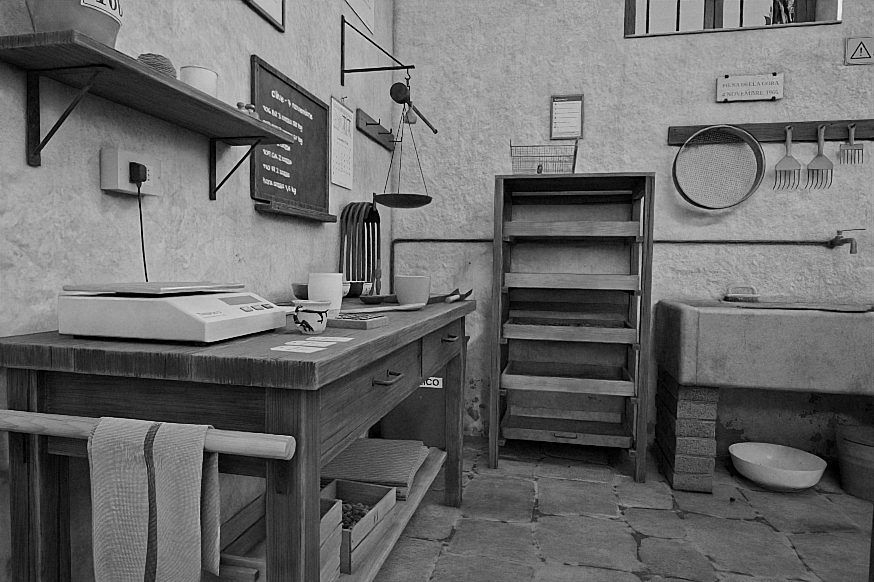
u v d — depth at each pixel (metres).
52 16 0.920
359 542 1.358
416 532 1.974
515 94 2.992
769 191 2.738
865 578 1.712
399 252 3.175
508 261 2.971
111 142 1.197
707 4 3.030
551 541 1.923
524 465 2.660
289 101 1.944
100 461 0.800
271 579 0.841
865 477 2.297
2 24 0.956
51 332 1.026
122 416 0.911
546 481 2.460
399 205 2.281
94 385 0.921
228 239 1.629
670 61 2.812
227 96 1.604
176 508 0.774
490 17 3.003
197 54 1.468
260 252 1.806
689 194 2.820
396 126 3.146
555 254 2.982
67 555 0.992
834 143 2.665
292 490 0.826
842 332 2.146
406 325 1.239
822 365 2.166
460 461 2.175
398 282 1.773
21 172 0.999
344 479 1.742
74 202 1.110
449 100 3.072
